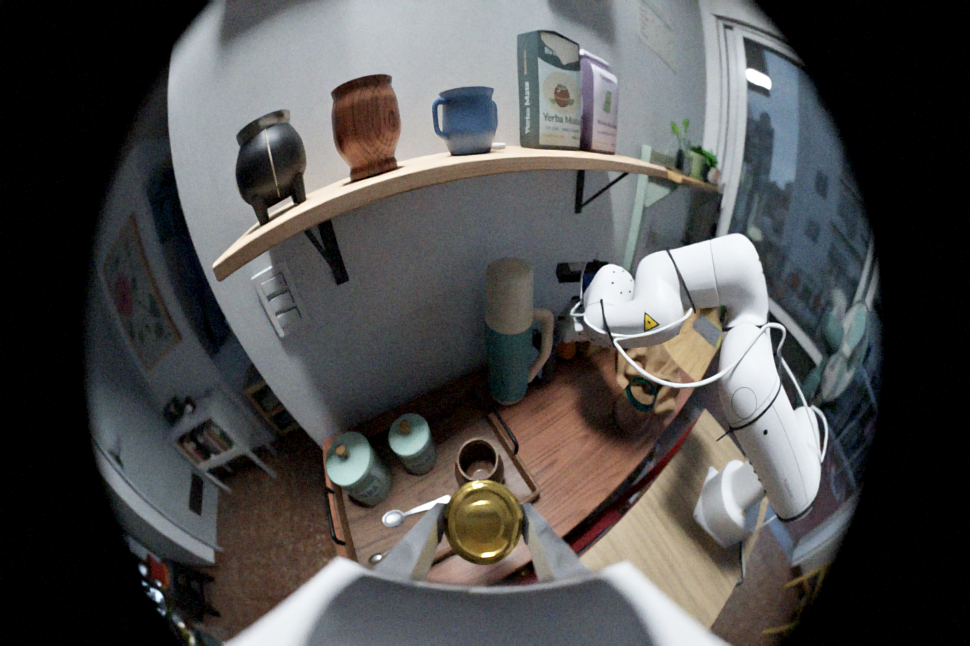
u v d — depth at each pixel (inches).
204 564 17.04
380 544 13.77
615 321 12.27
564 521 14.76
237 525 32.16
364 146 7.21
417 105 11.05
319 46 5.92
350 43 6.78
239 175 5.03
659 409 19.59
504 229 19.04
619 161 11.50
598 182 20.76
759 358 5.17
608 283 13.68
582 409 21.14
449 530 5.45
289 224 6.16
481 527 5.52
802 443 2.96
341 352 17.44
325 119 8.92
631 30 10.85
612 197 22.78
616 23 10.25
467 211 16.73
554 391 22.81
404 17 7.01
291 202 10.23
